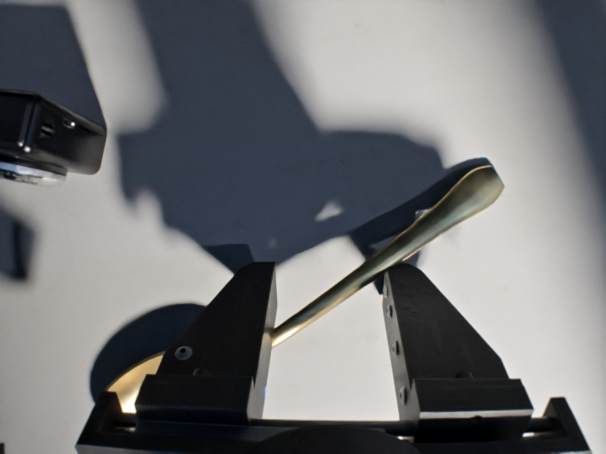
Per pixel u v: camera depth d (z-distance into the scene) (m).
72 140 0.202
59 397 0.227
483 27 0.221
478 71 0.220
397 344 0.164
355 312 0.217
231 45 0.231
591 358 0.206
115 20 0.237
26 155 0.177
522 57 0.218
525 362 0.209
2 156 0.183
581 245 0.210
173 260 0.226
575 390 0.206
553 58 0.217
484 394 0.128
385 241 0.218
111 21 0.237
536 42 0.218
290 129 0.225
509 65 0.219
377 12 0.226
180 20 0.234
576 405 0.206
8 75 0.241
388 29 0.225
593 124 0.213
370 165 0.221
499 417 0.125
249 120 0.227
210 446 0.122
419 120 0.221
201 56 0.232
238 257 0.224
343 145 0.223
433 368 0.146
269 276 0.192
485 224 0.215
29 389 0.228
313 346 0.218
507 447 0.119
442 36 0.222
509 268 0.213
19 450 0.227
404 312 0.171
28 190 0.235
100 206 0.231
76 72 0.237
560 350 0.208
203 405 0.127
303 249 0.221
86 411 0.225
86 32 0.238
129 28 0.236
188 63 0.232
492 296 0.212
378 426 0.133
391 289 0.183
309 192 0.223
